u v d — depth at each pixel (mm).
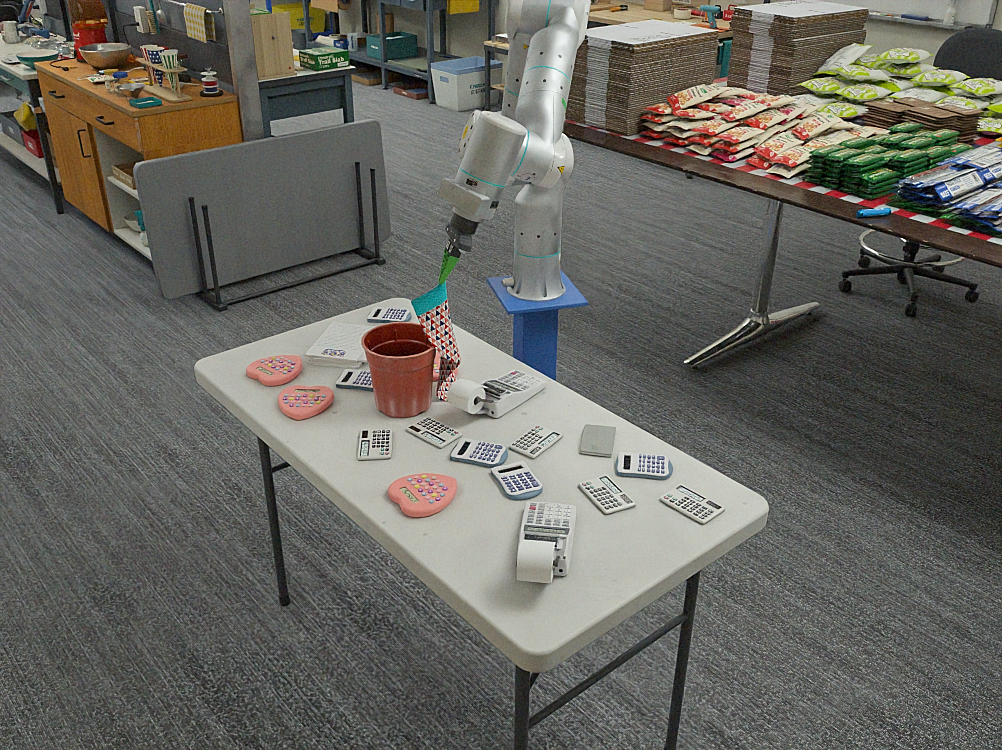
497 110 7409
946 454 3228
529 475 1815
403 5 7434
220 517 2899
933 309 4247
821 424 3391
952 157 2804
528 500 1767
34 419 3386
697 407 3489
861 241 4373
